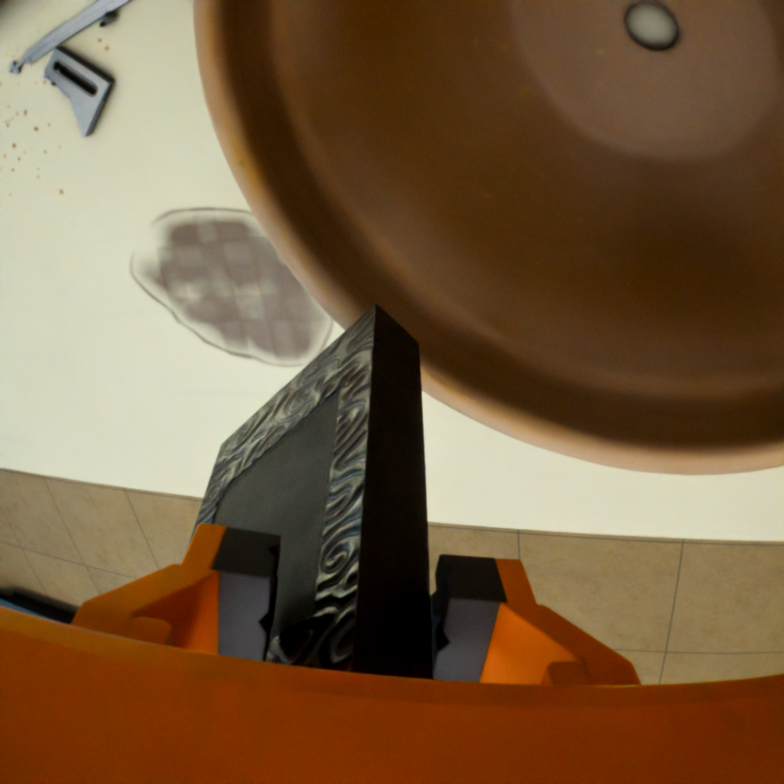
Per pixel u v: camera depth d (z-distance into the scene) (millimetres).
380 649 108
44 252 430
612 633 1474
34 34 343
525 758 66
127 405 476
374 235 248
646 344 252
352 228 245
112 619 89
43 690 63
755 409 223
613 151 283
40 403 510
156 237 396
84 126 363
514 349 253
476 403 232
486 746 68
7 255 444
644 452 223
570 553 1394
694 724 72
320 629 113
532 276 266
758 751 66
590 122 283
